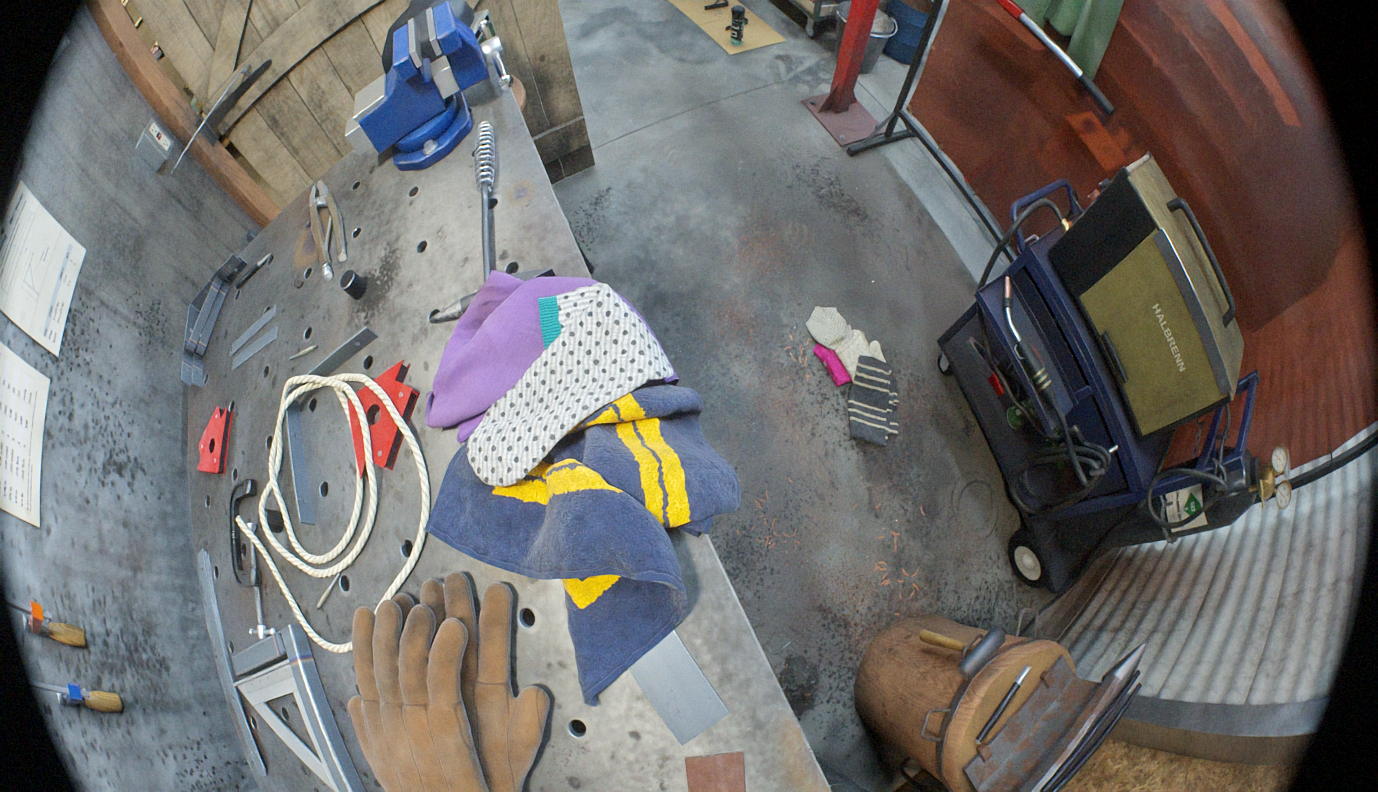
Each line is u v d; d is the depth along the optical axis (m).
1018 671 0.598
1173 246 0.425
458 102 0.517
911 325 1.399
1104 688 0.436
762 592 1.190
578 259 0.449
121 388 0.293
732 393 1.349
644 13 1.952
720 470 0.388
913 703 0.784
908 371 1.355
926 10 1.623
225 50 0.436
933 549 1.198
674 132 1.655
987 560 1.176
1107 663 0.715
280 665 0.310
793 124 1.663
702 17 1.919
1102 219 0.584
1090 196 0.628
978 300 0.869
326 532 0.374
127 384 0.311
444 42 0.383
